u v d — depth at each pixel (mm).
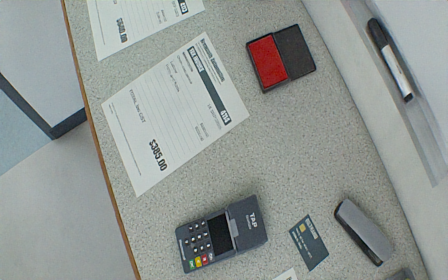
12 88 1348
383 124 743
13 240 1677
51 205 1725
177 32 897
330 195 780
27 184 1757
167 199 789
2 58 1196
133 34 899
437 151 547
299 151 809
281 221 770
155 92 855
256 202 722
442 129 532
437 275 680
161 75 866
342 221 753
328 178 790
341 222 756
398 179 750
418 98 567
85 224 1698
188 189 794
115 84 865
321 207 774
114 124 837
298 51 870
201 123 831
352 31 737
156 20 908
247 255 753
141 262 754
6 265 1641
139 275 748
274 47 862
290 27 886
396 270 729
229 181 796
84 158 1786
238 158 809
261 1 914
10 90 1349
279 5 910
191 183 797
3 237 1681
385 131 744
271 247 756
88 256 1656
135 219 779
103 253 1660
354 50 758
